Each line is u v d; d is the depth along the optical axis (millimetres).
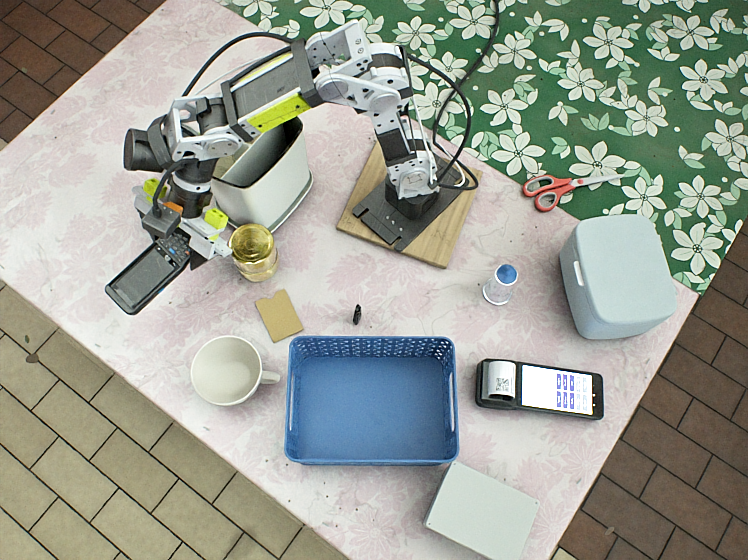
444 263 1188
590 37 1405
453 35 1401
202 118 883
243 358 1111
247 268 1125
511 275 1095
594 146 1301
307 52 843
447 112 1327
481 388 1073
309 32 1402
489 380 1061
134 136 886
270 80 856
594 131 1313
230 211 1158
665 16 1430
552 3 1439
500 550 944
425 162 1062
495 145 1299
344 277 1193
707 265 1206
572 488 1058
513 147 1298
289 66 846
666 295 1059
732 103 1344
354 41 808
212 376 1100
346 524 1035
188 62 1371
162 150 887
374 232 1208
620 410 1107
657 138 1309
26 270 1192
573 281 1125
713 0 1449
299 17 1417
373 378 1114
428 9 1428
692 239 1226
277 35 886
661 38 1406
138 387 1114
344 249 1213
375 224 1205
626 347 1148
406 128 1068
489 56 1382
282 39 878
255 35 922
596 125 1319
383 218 1210
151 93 1341
